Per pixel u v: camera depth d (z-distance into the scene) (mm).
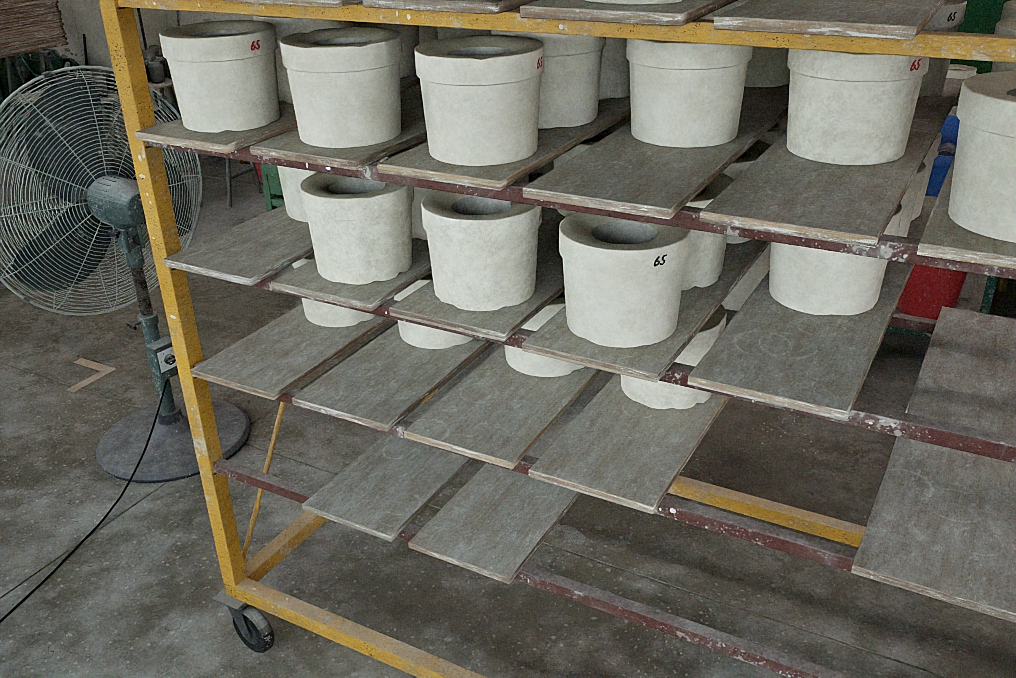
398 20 1358
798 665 1503
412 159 1466
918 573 1309
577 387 1793
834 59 1312
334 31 1597
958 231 1130
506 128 1402
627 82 1782
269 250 1806
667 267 1351
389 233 1620
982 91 1080
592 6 1190
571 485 1524
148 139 1660
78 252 2838
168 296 1877
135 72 1679
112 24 1635
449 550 1754
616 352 1397
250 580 2233
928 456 1559
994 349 1881
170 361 2943
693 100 1441
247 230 1908
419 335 1940
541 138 1554
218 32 1697
